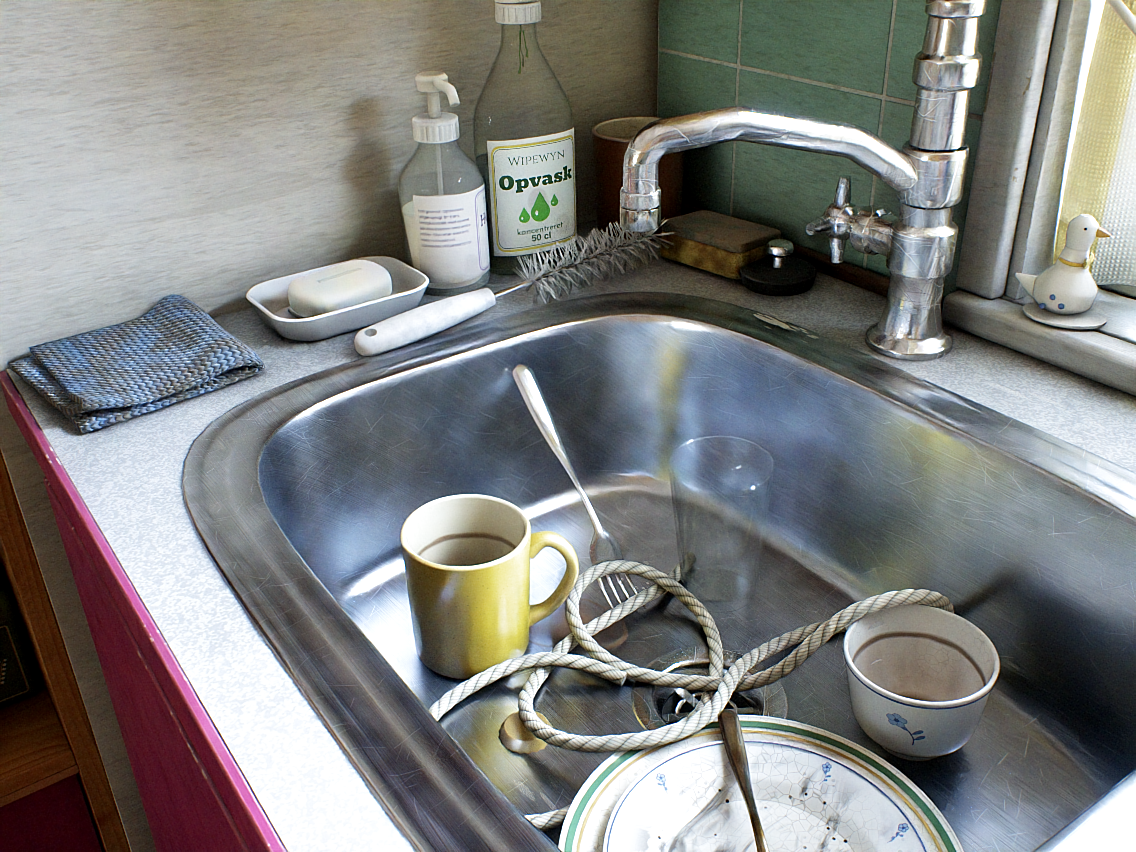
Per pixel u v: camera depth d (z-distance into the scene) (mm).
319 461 703
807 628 701
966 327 759
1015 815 580
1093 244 727
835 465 730
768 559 776
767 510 793
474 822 402
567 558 676
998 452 625
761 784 585
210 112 773
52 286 757
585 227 984
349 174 851
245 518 581
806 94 841
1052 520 603
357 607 737
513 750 627
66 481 623
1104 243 727
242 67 774
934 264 704
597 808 570
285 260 848
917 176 681
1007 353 735
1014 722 633
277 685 471
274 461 659
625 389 827
